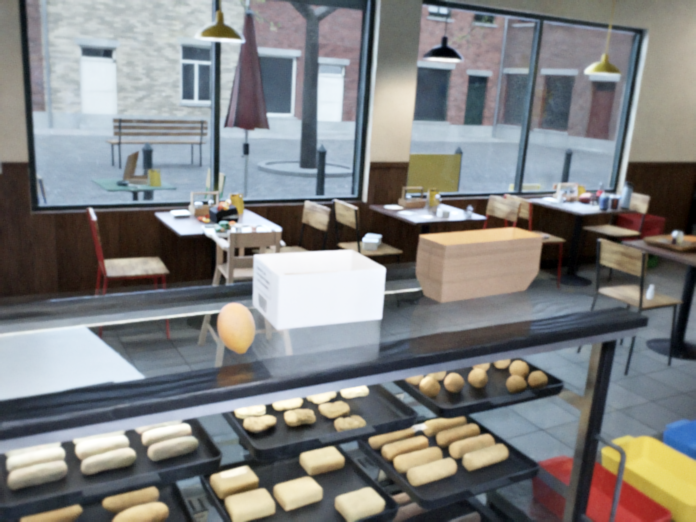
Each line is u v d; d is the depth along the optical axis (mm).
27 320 936
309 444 945
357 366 830
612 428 3708
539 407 3902
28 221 4522
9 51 4217
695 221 7892
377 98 5557
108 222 4775
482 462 1259
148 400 710
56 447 882
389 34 5458
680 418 3877
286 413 1025
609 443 1130
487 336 935
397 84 5613
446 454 1309
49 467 839
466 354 914
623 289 4698
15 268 4559
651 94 7121
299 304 917
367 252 5276
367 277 951
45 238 4601
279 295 901
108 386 736
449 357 900
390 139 5718
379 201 5826
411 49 5592
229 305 815
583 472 1175
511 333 976
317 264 1035
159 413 720
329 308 938
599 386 1131
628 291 4656
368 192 5749
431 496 1171
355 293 949
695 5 7094
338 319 949
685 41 7163
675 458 1568
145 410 709
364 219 5799
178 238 5051
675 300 4514
